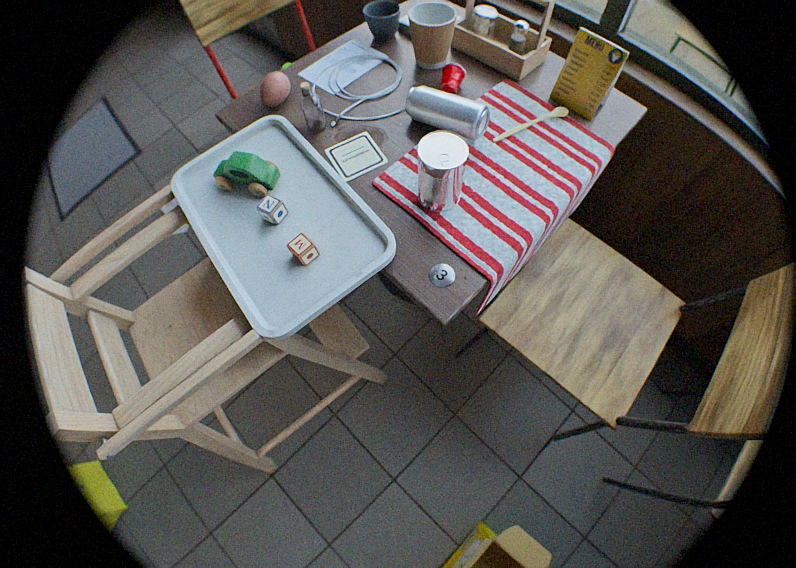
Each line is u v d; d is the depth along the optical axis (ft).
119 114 5.972
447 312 1.707
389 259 1.745
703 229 2.698
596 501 3.412
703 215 2.616
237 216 1.900
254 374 2.146
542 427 3.735
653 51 2.266
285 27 5.407
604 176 3.155
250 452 3.008
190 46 6.724
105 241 1.843
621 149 2.820
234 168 1.788
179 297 2.355
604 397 2.389
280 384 3.977
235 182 1.921
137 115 5.905
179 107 5.900
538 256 2.829
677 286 3.338
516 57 2.209
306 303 1.692
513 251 1.813
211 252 1.758
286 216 1.890
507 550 2.765
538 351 2.531
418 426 3.776
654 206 2.948
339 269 1.759
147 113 5.903
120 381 1.780
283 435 3.204
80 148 5.669
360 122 2.213
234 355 1.554
